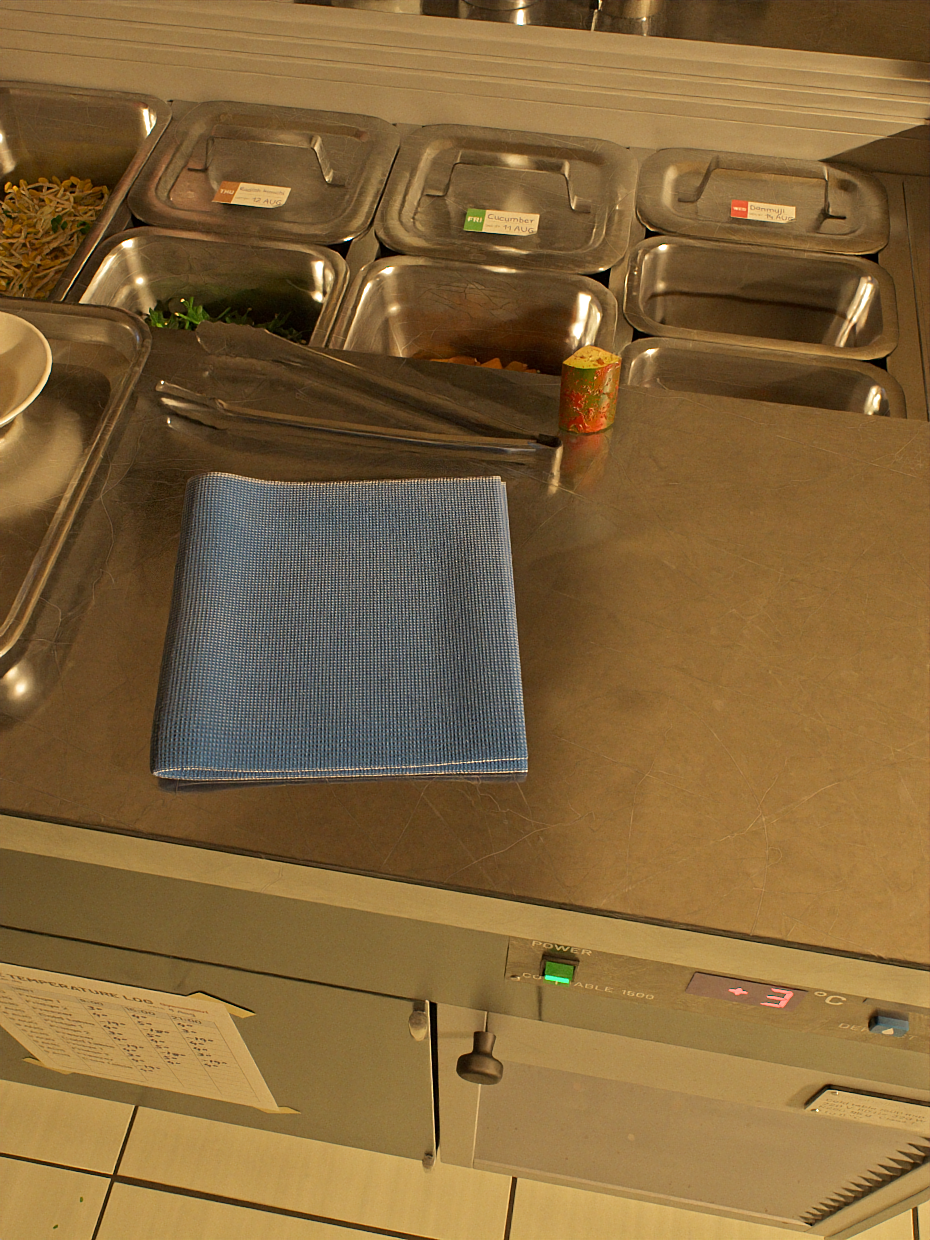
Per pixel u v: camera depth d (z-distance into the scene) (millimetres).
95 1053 891
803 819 429
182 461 538
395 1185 1120
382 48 817
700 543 510
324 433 536
